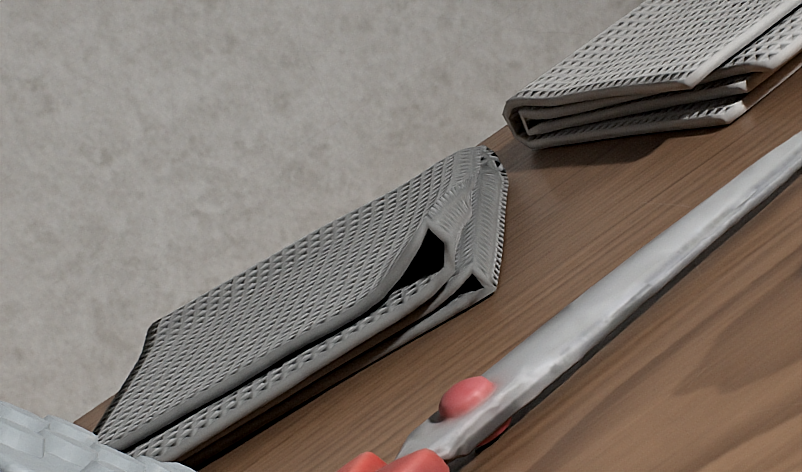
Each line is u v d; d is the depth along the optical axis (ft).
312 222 1.926
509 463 1.102
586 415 1.099
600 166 1.579
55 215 1.872
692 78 1.467
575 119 1.684
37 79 1.856
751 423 0.960
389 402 1.339
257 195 1.912
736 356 1.049
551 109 1.700
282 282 1.666
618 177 1.516
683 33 1.622
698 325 1.124
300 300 1.564
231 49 1.893
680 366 1.083
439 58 1.938
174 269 1.901
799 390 0.962
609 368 1.146
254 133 1.905
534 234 1.510
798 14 1.491
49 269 1.876
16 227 1.865
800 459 0.894
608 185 1.512
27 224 1.867
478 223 1.534
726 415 0.986
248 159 1.907
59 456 0.276
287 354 1.447
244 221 1.912
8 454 0.252
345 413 1.377
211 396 1.464
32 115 1.858
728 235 1.237
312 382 1.458
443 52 1.938
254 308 1.638
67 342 1.886
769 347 1.033
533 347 1.169
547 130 1.730
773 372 1.001
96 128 1.872
